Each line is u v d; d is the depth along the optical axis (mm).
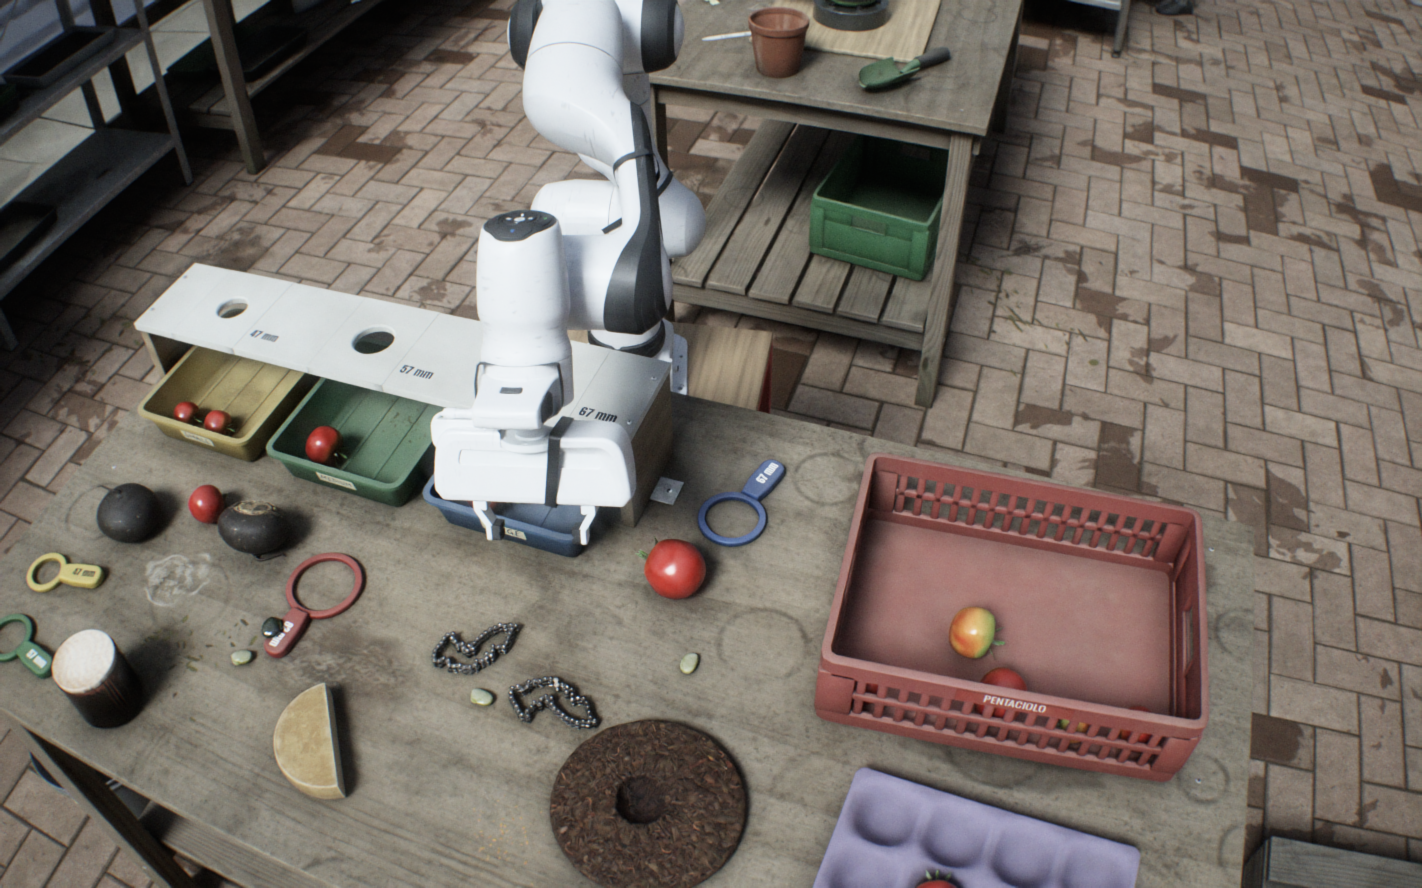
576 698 1161
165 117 3588
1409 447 2553
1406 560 2282
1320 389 2715
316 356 1368
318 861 1031
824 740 1133
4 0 2571
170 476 1427
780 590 1277
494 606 1267
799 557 1312
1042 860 1011
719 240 2780
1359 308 2971
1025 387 2737
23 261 2962
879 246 2621
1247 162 3577
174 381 1498
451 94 3972
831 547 1322
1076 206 3341
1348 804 1857
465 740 1138
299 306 1446
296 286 1480
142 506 1320
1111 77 4028
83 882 1788
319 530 1354
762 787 1095
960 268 3102
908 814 1053
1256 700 2047
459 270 3146
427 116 3852
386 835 1055
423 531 1351
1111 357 2816
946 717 1087
